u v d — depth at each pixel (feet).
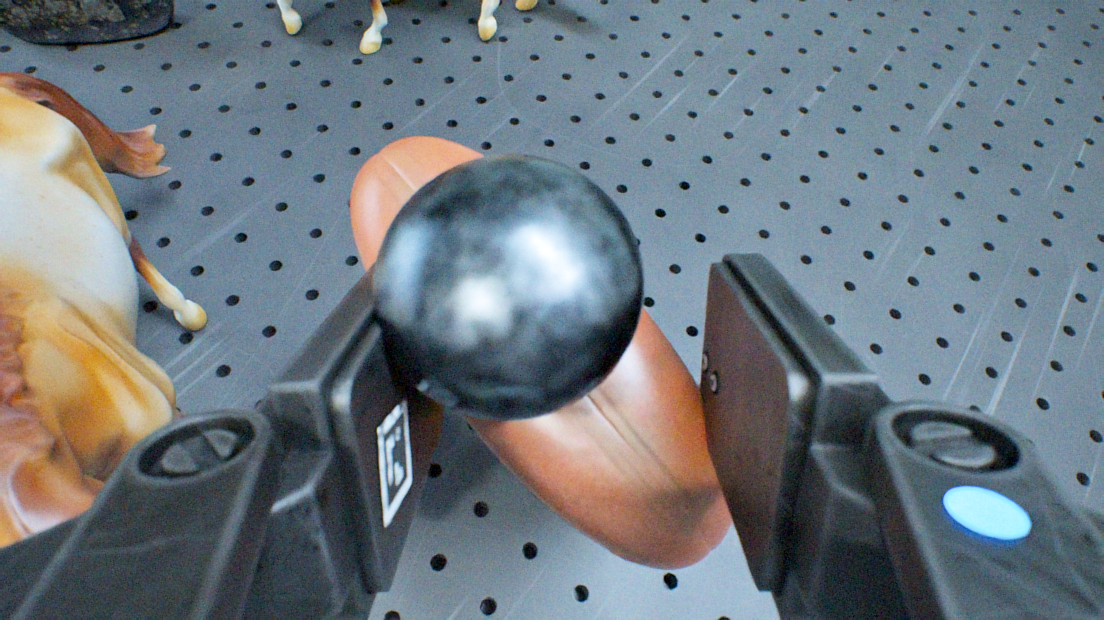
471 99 1.175
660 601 0.775
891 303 1.021
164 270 0.947
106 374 0.486
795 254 1.055
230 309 0.924
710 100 1.224
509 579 0.773
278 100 1.136
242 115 1.112
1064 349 1.003
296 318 0.925
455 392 0.225
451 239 0.220
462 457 0.843
